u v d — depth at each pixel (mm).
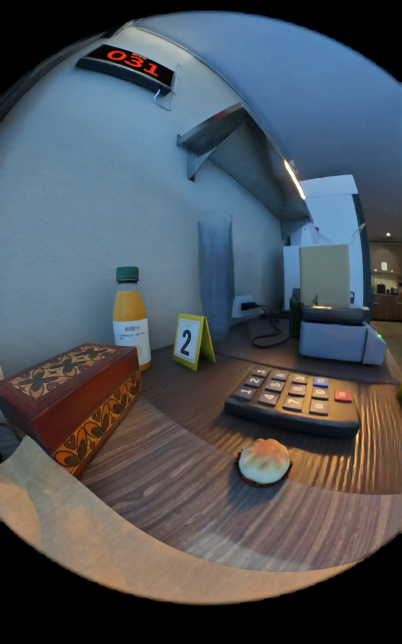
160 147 348
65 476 51
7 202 125
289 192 694
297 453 101
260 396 159
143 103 263
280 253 1082
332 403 128
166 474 89
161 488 76
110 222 293
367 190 1736
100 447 102
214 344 418
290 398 148
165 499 67
